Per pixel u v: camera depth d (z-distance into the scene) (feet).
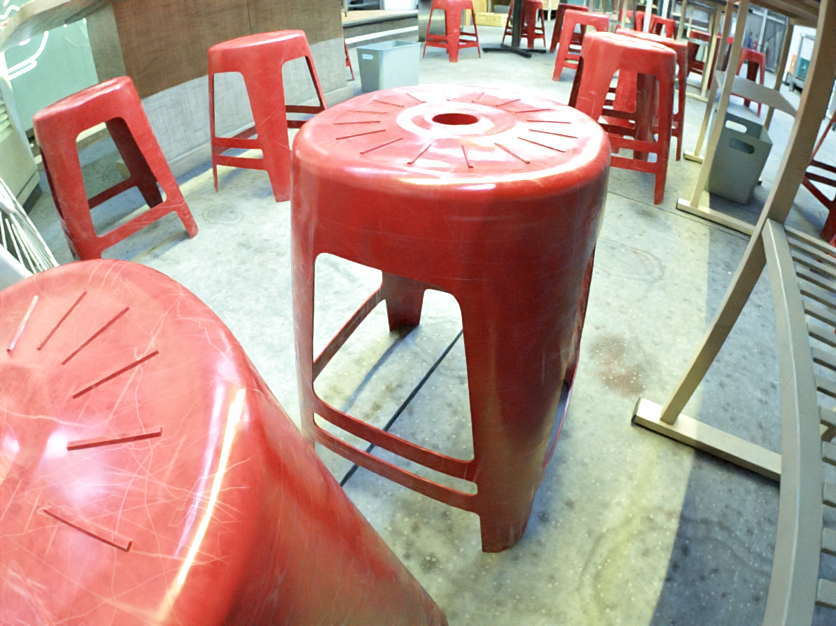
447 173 0.910
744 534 1.617
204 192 4.319
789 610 0.397
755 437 2.017
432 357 2.544
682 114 4.654
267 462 0.459
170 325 0.565
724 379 2.347
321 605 0.497
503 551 1.697
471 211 0.892
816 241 1.134
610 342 2.612
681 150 4.975
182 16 3.856
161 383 0.495
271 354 2.562
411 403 2.300
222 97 4.860
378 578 0.739
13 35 2.336
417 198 0.899
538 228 0.932
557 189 0.905
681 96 4.504
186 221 3.505
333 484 0.716
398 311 2.626
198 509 0.369
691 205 3.867
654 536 1.686
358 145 1.069
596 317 2.785
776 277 1.019
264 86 3.437
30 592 0.268
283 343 2.631
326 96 6.362
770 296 2.950
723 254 3.385
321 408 1.565
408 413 2.251
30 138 5.428
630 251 3.376
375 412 2.256
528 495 1.519
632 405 2.248
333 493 0.674
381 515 1.831
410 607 0.924
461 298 1.010
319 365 1.992
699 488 1.838
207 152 4.943
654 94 4.071
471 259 0.952
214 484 0.391
